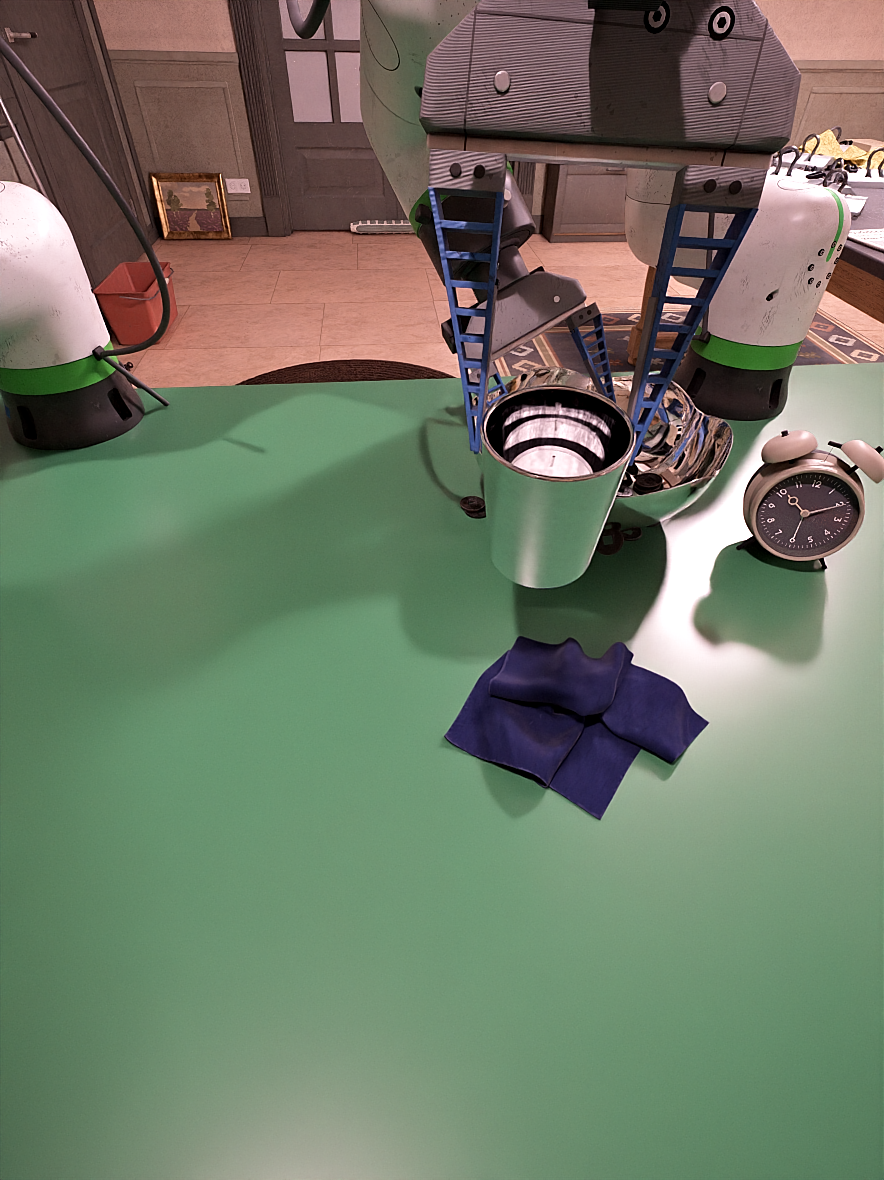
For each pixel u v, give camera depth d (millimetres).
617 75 207
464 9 395
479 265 562
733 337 755
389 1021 317
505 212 531
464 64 210
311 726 448
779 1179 277
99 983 328
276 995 325
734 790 416
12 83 2585
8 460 709
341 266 3814
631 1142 285
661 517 548
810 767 430
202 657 495
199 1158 279
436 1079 300
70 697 464
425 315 3203
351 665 491
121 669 485
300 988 327
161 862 375
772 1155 283
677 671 492
